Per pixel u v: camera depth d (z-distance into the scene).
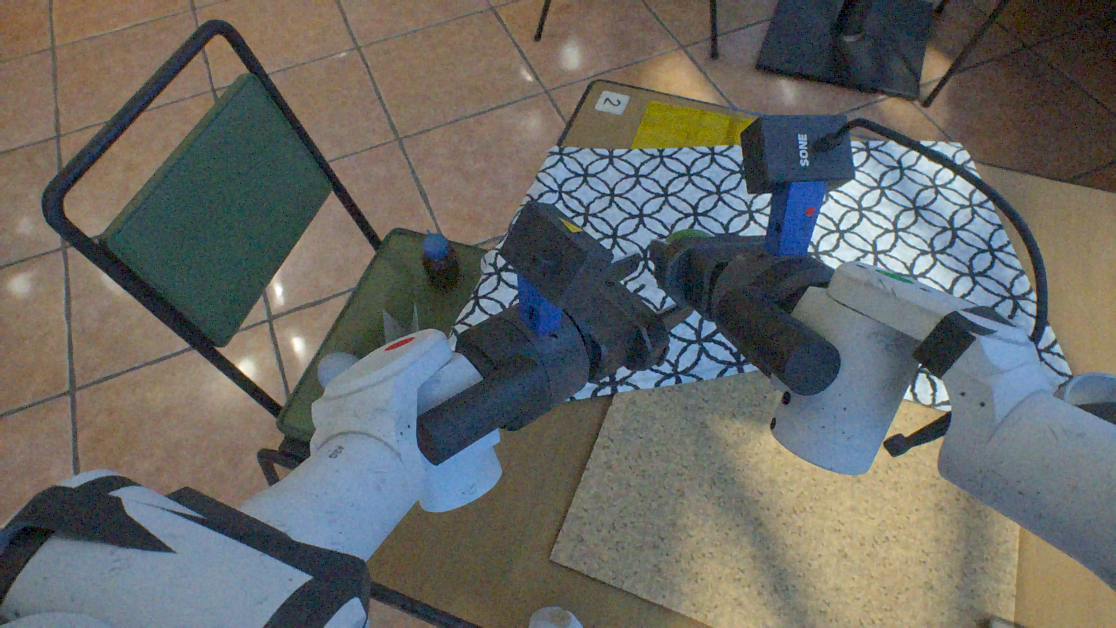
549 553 0.678
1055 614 0.630
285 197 1.033
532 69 2.168
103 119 2.128
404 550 0.686
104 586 0.252
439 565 0.677
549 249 0.487
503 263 0.849
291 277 1.774
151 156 2.032
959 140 1.927
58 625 0.231
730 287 0.525
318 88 2.161
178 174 0.877
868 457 0.437
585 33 2.248
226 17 2.379
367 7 2.375
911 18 2.179
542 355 0.538
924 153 0.417
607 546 0.675
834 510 0.684
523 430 0.748
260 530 0.327
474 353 0.536
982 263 0.833
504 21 2.301
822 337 0.413
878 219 0.874
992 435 0.354
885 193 0.896
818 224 0.874
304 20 2.351
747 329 0.445
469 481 0.508
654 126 0.985
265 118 0.986
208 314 0.939
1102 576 0.323
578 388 0.574
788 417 0.449
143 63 2.265
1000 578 0.645
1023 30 2.163
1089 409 0.695
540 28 2.196
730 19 2.255
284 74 2.204
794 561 0.660
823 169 0.484
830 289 0.438
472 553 0.681
